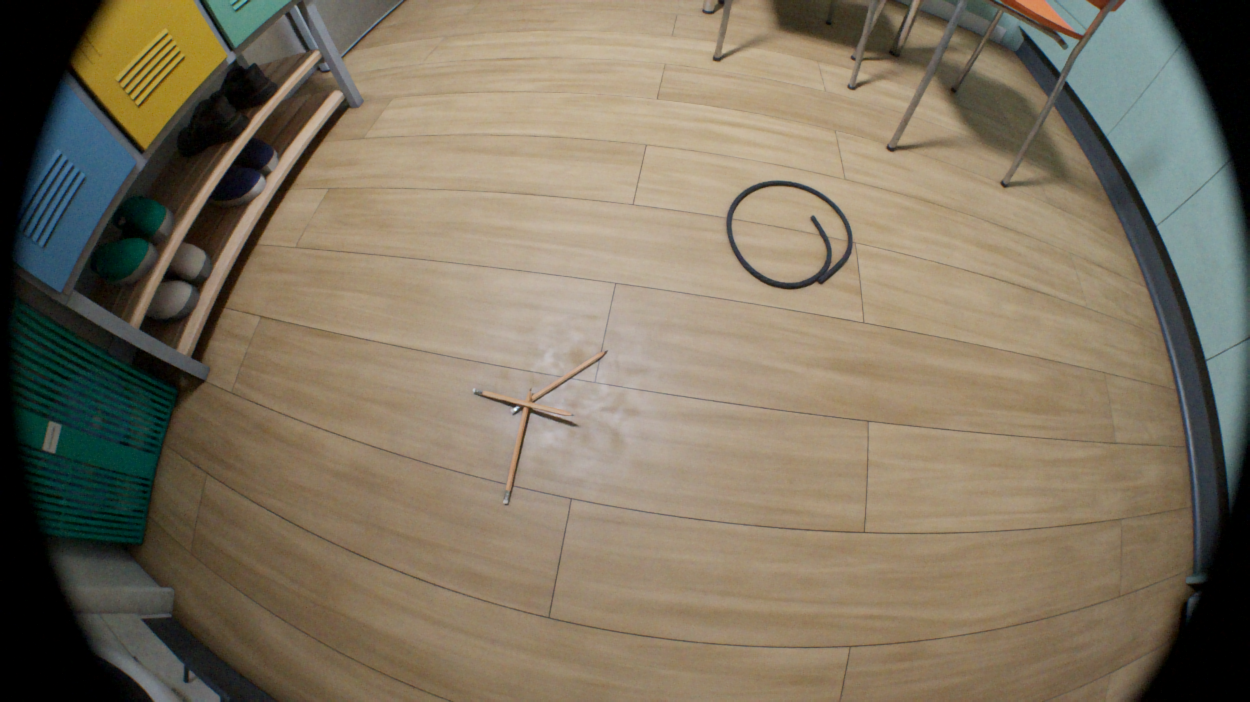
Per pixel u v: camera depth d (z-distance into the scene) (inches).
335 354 26.44
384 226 31.07
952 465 22.79
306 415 24.54
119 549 17.60
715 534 21.90
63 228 10.56
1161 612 14.34
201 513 20.89
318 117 35.30
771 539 21.67
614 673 18.69
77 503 12.93
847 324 27.08
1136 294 28.58
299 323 27.52
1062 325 26.93
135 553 18.38
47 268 9.78
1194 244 20.17
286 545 20.74
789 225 30.49
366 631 18.96
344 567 20.54
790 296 27.96
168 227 21.60
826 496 22.53
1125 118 28.30
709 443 24.04
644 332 26.95
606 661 18.99
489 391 25.40
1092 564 18.26
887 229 30.57
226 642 17.03
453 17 47.42
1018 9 19.32
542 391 25.10
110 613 11.22
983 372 25.39
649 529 22.10
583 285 28.39
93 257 18.03
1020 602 18.26
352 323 27.44
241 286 29.22
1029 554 19.60
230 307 28.33
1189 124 17.85
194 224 30.14
